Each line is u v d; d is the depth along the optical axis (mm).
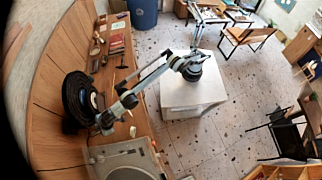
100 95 548
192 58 574
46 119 190
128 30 976
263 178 871
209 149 1150
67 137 275
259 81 1889
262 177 812
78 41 602
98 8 1117
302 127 1376
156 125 1238
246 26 3059
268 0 3283
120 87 346
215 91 818
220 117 1414
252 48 2401
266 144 1206
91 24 864
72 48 514
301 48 2041
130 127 539
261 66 2141
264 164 939
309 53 2144
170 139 1169
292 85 2014
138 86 386
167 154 1057
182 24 2459
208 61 974
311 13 1853
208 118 1387
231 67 1960
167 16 2574
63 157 186
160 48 1941
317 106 861
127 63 772
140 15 1829
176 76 839
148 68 1675
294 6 2371
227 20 2048
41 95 199
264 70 2089
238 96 1640
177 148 1117
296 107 1658
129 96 354
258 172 898
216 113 1441
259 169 925
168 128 1243
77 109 330
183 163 1016
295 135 580
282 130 779
